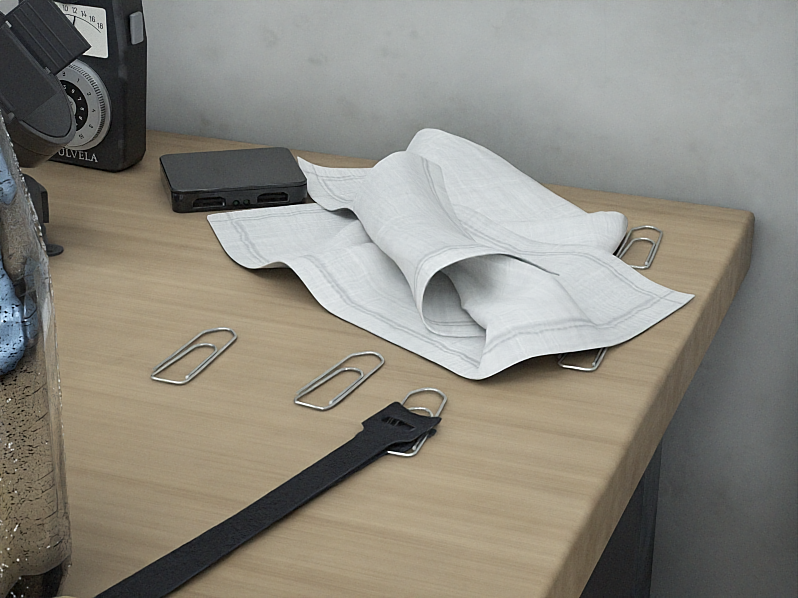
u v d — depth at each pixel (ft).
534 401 1.994
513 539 1.714
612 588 2.693
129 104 2.655
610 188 2.677
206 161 2.647
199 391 2.006
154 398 1.988
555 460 1.864
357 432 1.918
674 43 2.557
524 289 2.142
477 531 1.727
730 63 2.538
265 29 2.789
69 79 2.649
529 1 2.614
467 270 2.247
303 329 2.170
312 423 1.936
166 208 2.562
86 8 2.607
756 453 2.753
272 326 2.177
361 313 2.208
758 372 2.701
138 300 2.247
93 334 2.147
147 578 1.621
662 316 2.213
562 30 2.612
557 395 2.009
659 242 2.453
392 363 2.082
